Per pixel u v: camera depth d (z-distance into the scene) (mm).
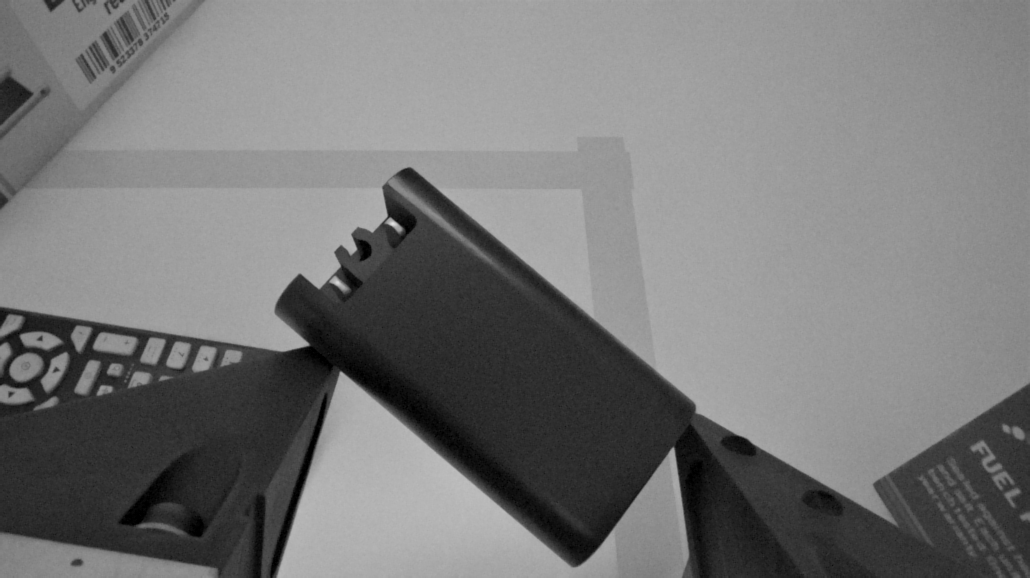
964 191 364
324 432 287
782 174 366
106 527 63
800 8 438
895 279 334
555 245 339
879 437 292
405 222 120
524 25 422
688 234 344
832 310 324
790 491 106
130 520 67
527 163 365
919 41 425
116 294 318
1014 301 329
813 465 285
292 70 396
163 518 66
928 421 297
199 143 366
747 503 99
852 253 341
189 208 344
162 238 335
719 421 294
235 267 327
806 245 343
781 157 372
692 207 353
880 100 397
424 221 112
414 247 110
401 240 117
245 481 76
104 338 284
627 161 367
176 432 82
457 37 414
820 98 396
